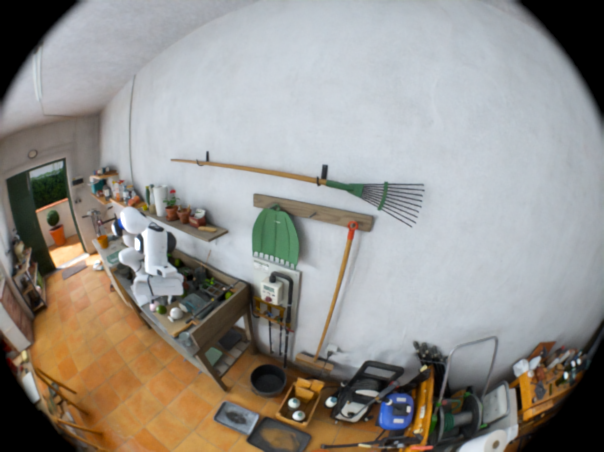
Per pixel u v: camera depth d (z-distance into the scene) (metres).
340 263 0.894
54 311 1.017
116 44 0.460
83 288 1.670
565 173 0.241
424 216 0.660
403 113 0.554
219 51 0.713
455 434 0.439
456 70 0.375
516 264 0.504
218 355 1.245
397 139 0.604
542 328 0.415
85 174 2.064
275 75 0.678
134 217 0.688
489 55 0.254
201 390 1.098
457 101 0.437
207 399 1.030
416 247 0.713
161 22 0.468
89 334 1.109
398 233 0.727
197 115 0.929
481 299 0.631
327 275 0.951
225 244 1.196
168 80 0.930
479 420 0.312
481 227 0.560
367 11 0.383
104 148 1.920
